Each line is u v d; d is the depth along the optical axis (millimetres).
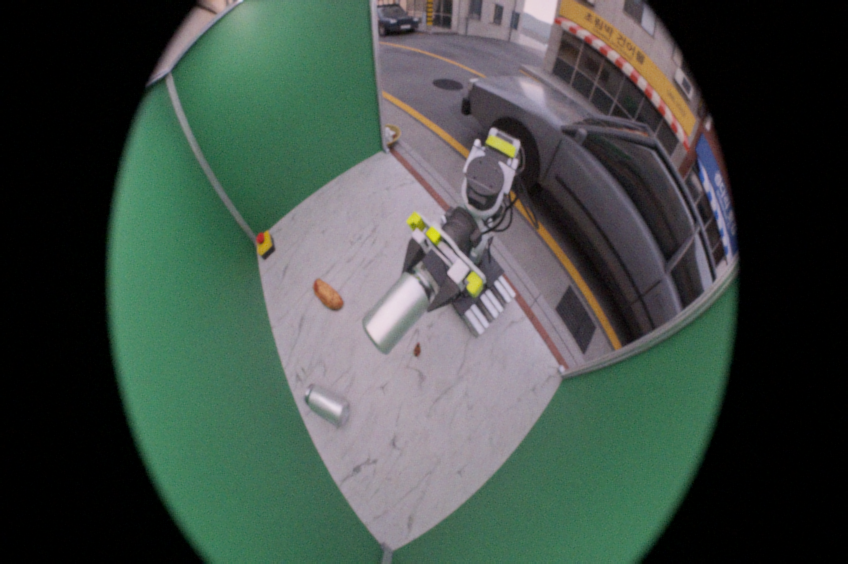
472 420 508
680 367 95
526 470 344
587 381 395
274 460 266
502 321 620
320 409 450
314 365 552
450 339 598
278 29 264
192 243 255
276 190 668
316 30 356
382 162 895
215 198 417
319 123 626
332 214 772
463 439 488
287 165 640
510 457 449
